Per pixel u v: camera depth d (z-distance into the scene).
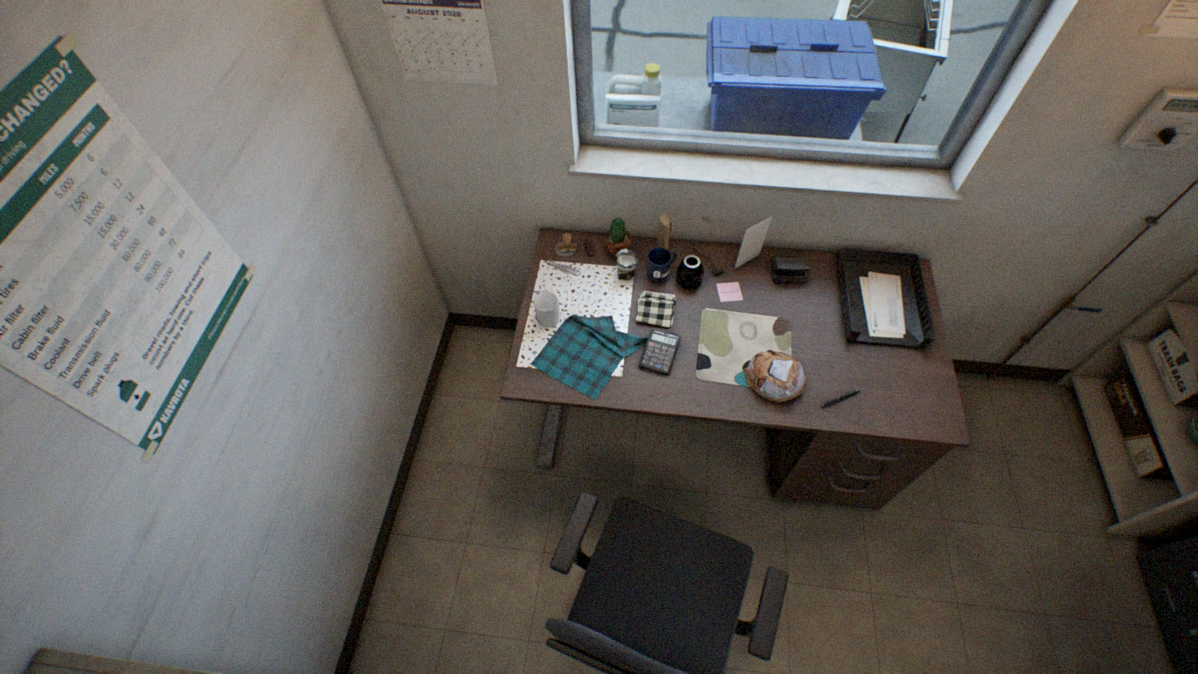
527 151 1.972
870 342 1.960
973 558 2.301
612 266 2.155
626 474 2.502
